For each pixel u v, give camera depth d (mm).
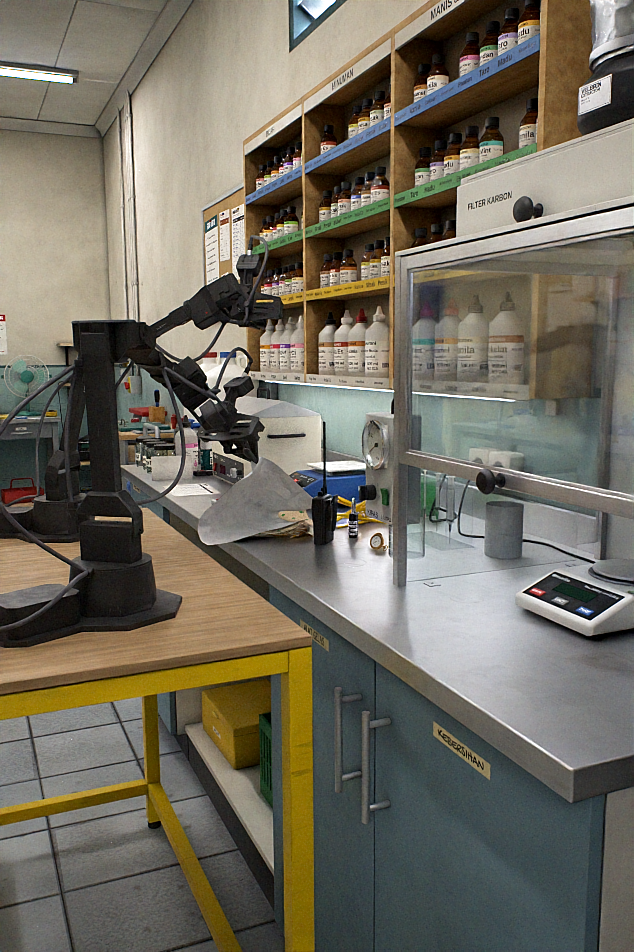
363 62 2079
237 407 2451
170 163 4487
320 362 2505
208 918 1722
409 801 1156
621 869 836
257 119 3207
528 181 1082
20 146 6117
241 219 3422
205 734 2558
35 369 6078
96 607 1237
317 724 1456
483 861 991
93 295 6463
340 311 2572
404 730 1155
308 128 2452
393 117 1959
